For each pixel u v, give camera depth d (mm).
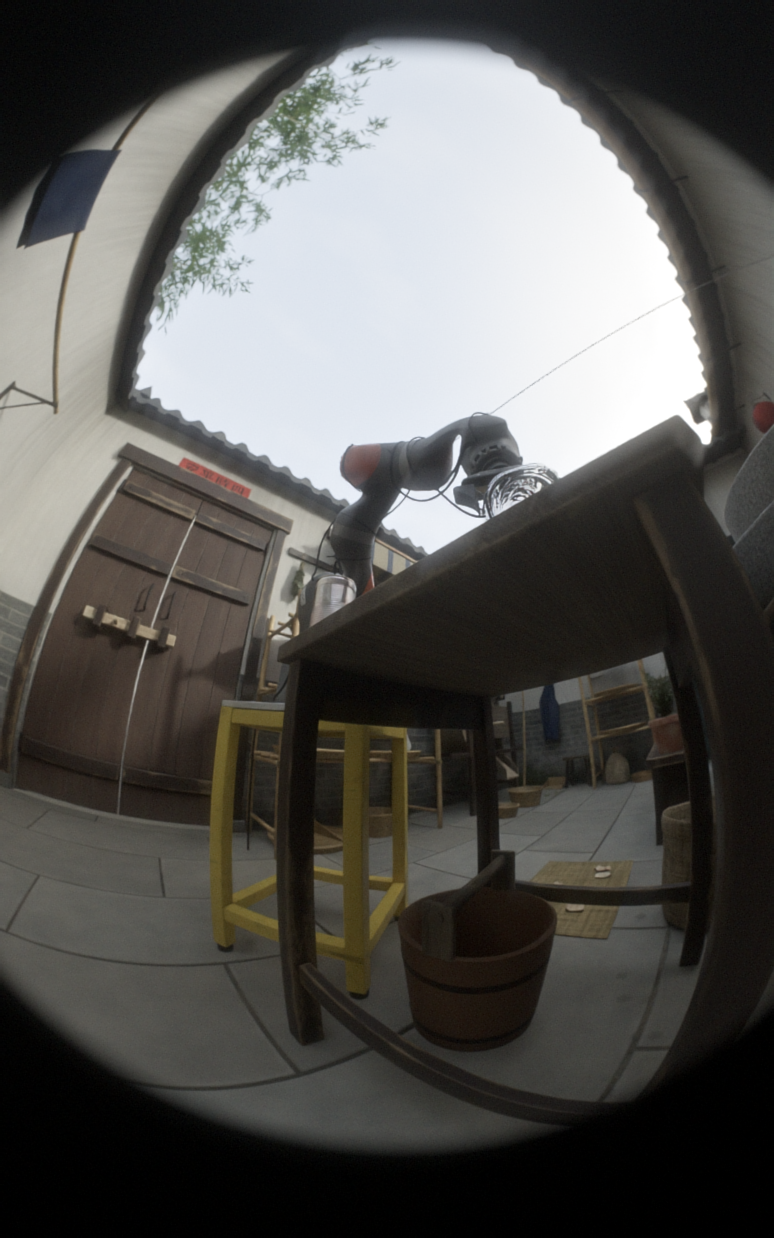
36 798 584
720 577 106
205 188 440
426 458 645
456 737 2288
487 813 622
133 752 1083
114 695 1117
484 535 224
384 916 464
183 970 220
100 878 386
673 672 439
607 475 158
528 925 336
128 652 1247
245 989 232
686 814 476
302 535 2413
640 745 2335
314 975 208
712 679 98
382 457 720
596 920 422
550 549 214
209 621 1658
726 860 57
